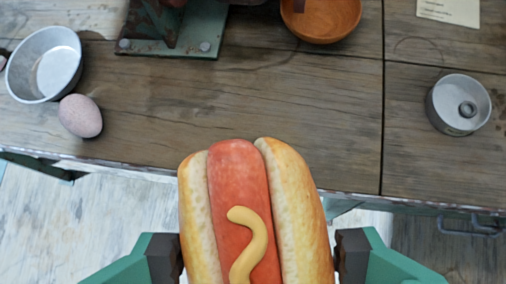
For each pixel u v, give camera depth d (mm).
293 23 512
